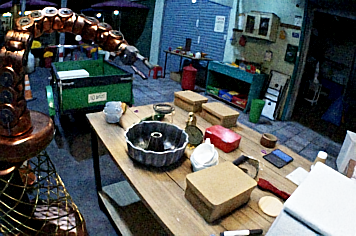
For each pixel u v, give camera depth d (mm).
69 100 1915
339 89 6088
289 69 3492
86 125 2669
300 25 3107
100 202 1433
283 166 903
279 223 394
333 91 6303
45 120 840
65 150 2083
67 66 2654
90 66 2866
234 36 4377
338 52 6276
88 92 2010
